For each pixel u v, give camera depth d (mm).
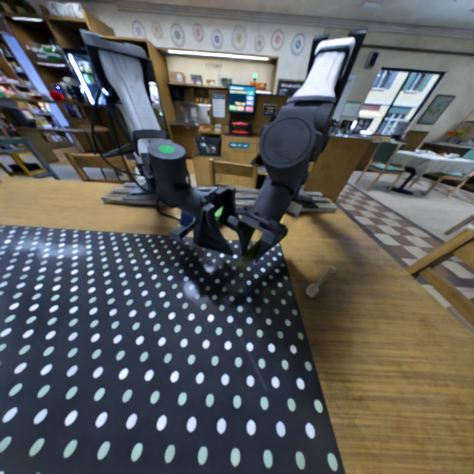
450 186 3572
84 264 337
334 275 356
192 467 150
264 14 2799
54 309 259
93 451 153
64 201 559
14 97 2390
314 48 266
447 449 168
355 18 2759
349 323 270
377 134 3988
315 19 2828
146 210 543
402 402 195
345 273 363
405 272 377
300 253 410
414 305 306
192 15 2870
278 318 269
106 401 180
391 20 2742
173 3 2725
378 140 3710
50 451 152
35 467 145
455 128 3769
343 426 176
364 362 226
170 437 163
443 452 166
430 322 280
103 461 149
